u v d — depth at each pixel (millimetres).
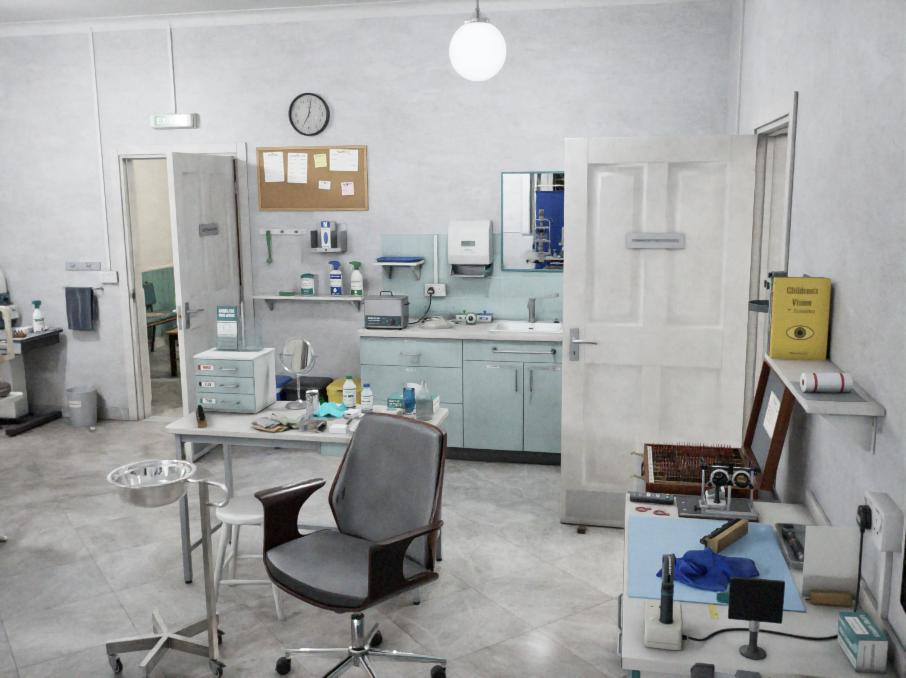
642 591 2138
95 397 6643
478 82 5785
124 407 6780
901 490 1828
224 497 5062
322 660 3304
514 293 5970
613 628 3523
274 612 3683
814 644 1890
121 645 3224
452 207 5967
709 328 4257
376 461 3190
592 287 4372
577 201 4305
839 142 2461
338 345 6317
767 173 4106
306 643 3429
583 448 4516
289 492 3130
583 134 5702
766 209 4135
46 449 6034
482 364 5515
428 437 3008
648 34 5513
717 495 2648
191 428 3789
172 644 3251
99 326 6702
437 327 5657
